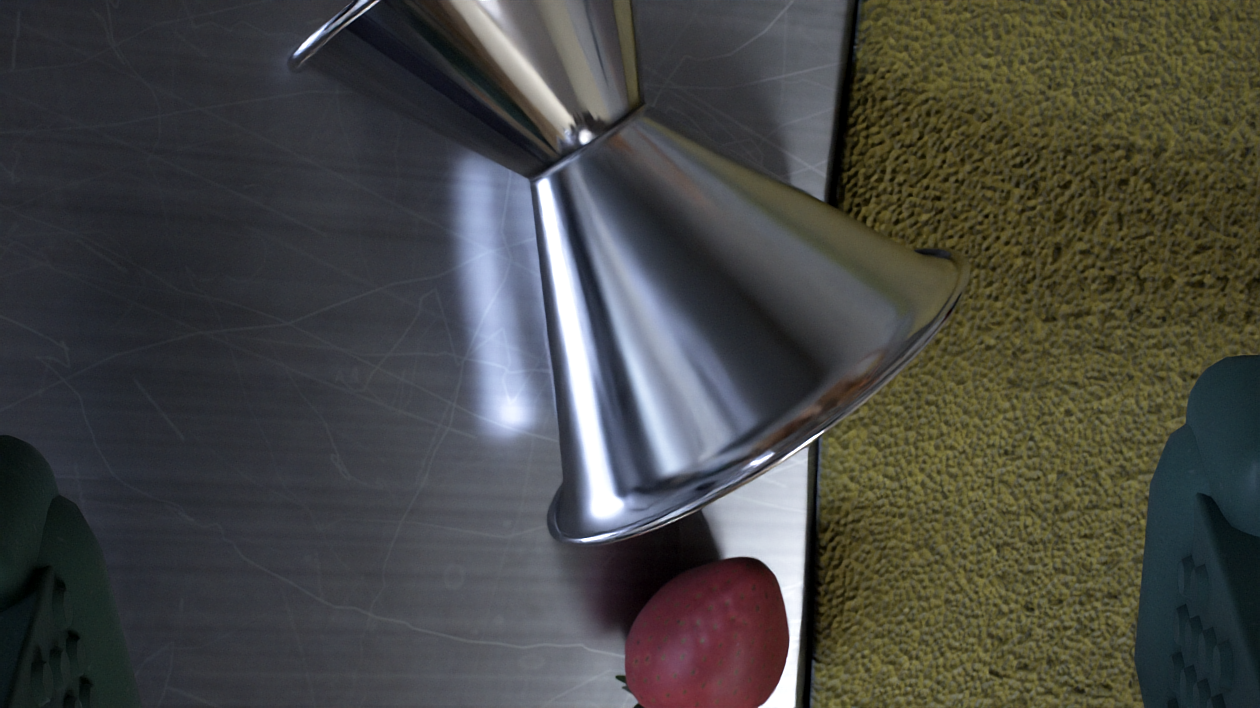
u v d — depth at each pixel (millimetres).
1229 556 103
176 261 211
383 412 222
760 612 217
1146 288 247
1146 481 254
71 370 210
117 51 205
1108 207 244
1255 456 104
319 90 212
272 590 222
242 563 220
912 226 235
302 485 221
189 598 219
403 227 218
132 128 207
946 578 247
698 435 177
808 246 184
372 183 216
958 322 239
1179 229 248
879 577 243
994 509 247
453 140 190
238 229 212
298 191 214
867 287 183
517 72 178
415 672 230
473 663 232
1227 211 250
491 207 221
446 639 230
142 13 205
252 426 217
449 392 224
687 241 182
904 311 182
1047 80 237
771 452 173
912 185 234
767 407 175
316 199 214
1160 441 254
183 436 215
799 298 180
